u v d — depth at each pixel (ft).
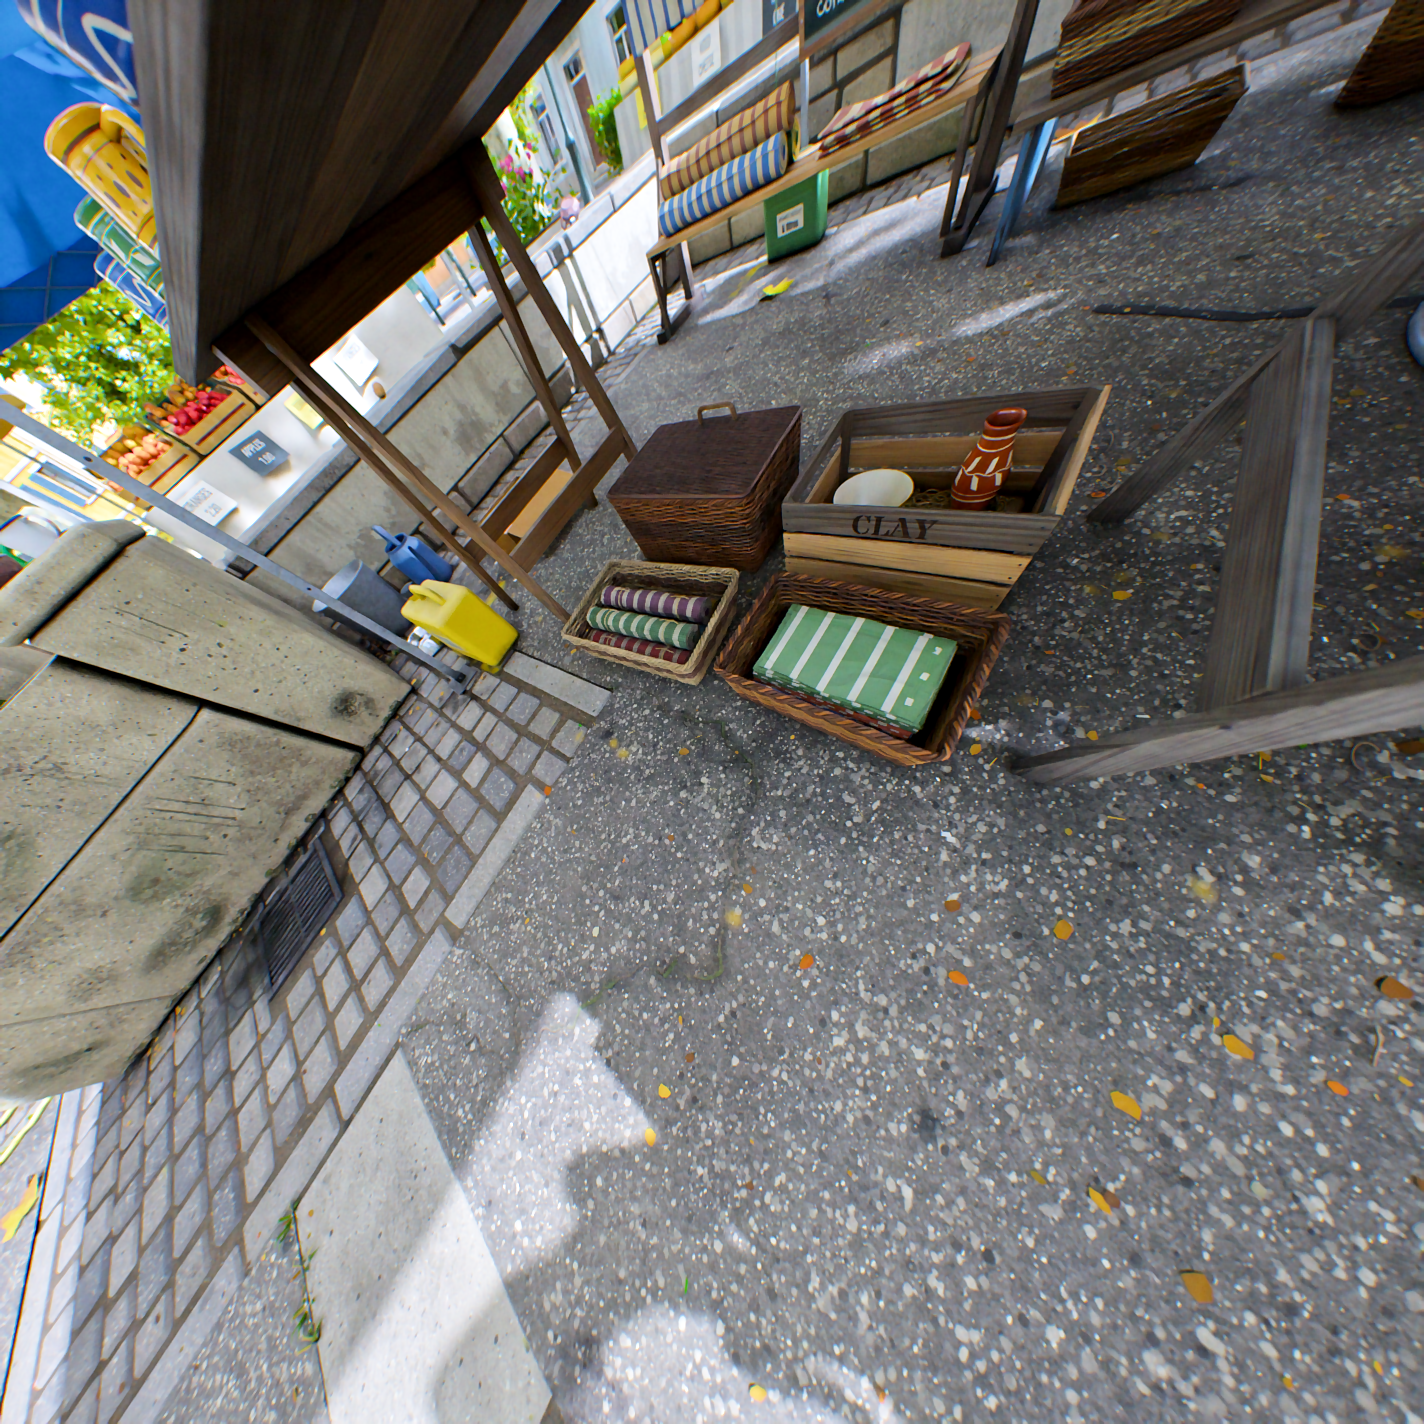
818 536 2.106
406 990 2.348
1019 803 1.530
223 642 2.749
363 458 2.307
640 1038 1.706
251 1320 1.812
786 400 3.658
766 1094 1.442
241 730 2.975
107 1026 2.935
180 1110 2.686
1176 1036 1.108
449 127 1.507
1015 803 1.535
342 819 3.514
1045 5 3.803
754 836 1.915
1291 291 2.029
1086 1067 1.154
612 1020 1.789
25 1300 2.466
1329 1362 0.811
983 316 3.033
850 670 1.763
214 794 2.973
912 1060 1.322
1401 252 0.979
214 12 0.465
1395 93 2.318
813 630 1.946
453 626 3.023
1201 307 2.224
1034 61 4.094
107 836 2.573
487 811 2.796
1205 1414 0.841
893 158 5.125
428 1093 1.985
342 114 0.883
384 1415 1.447
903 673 1.653
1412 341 1.646
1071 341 2.526
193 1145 2.481
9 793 2.188
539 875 2.332
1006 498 2.028
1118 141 2.861
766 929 1.704
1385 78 2.305
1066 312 2.671
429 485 2.231
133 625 2.382
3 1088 2.583
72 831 2.437
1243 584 0.985
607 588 2.803
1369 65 2.326
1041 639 1.771
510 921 2.267
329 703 3.452
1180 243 2.525
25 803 2.247
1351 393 1.678
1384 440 1.549
